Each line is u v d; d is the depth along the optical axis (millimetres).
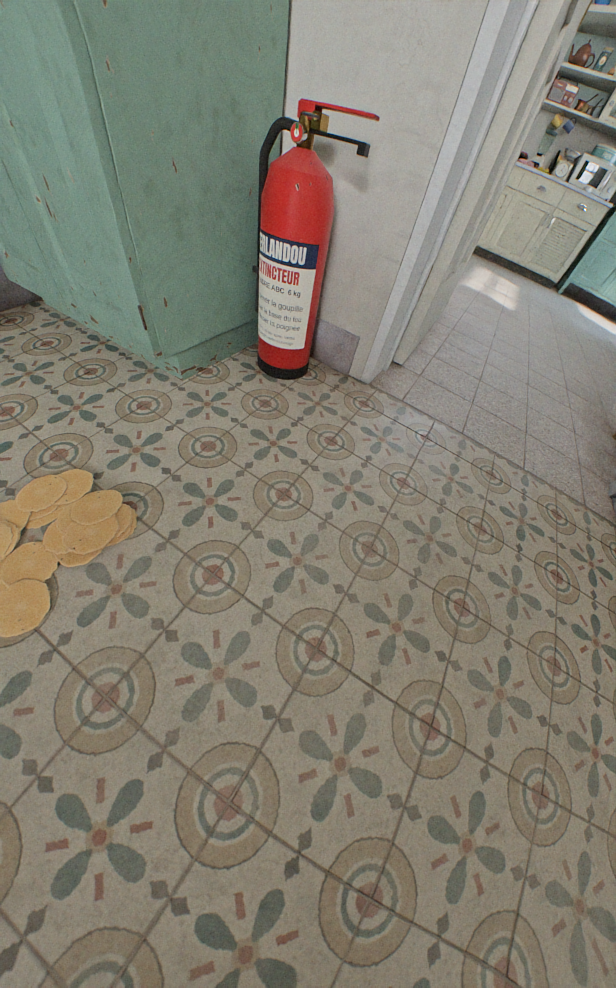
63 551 375
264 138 457
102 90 256
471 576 504
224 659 361
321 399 721
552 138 2194
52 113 283
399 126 404
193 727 313
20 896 202
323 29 347
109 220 364
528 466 738
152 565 410
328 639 399
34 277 582
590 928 244
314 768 312
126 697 316
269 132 414
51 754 271
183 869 241
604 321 2580
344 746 329
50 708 294
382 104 392
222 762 300
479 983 213
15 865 213
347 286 647
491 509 613
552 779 338
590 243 2502
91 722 296
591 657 453
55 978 180
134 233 388
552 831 301
